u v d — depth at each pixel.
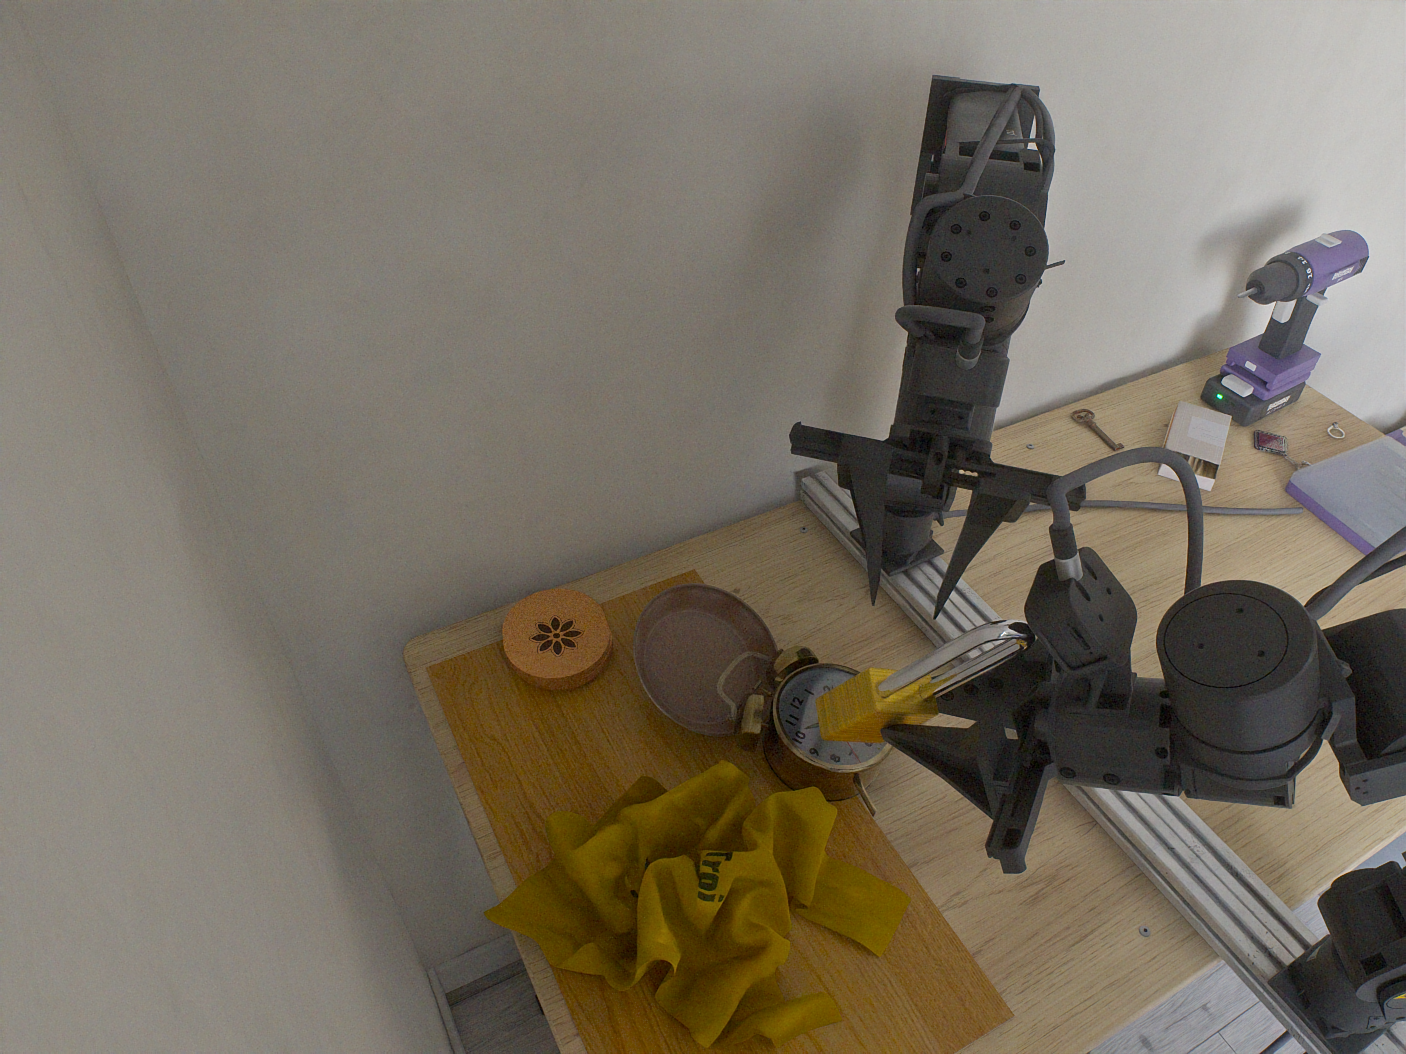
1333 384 1.665
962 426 0.561
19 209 0.352
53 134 0.509
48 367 0.317
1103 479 1.163
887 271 0.998
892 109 0.875
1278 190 1.232
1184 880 0.768
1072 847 0.822
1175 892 0.780
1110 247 1.143
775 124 0.828
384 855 1.217
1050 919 0.776
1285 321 1.184
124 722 0.263
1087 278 1.159
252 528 0.834
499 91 0.703
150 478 0.462
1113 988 0.737
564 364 0.882
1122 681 0.477
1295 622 0.403
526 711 0.913
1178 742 0.456
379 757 1.097
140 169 0.624
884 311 1.032
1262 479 1.169
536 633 0.943
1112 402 1.274
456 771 0.867
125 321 0.566
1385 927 0.601
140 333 0.624
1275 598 0.414
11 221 0.331
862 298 1.005
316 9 0.615
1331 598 0.438
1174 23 0.968
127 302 0.608
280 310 0.728
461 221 0.752
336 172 0.685
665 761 0.877
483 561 0.985
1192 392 1.294
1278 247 1.314
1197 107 1.062
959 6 0.839
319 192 0.688
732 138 0.818
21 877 0.160
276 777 0.544
